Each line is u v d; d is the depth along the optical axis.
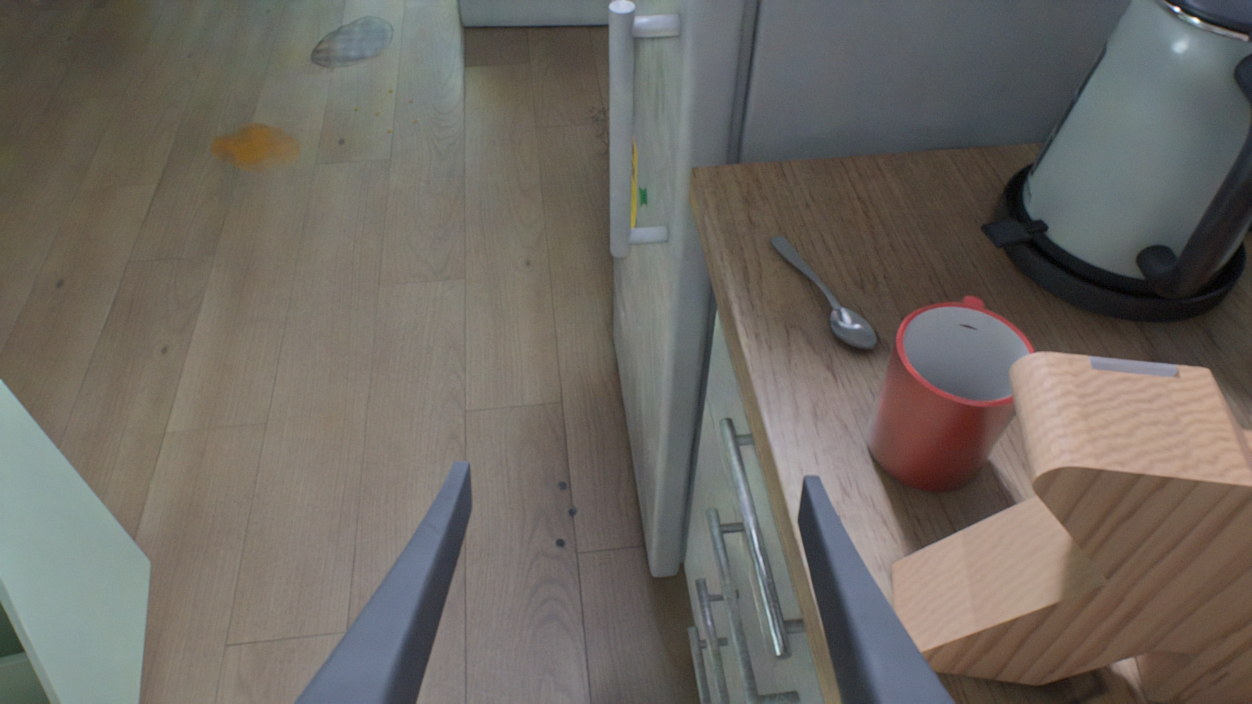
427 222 2.114
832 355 0.629
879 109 0.800
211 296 1.942
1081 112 0.624
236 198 2.171
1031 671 0.459
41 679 1.056
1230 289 0.661
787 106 0.786
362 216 2.127
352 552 1.522
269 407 1.735
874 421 0.556
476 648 1.409
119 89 2.498
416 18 2.779
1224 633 0.403
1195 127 0.560
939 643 0.451
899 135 0.825
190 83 2.521
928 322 0.537
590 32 2.725
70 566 1.166
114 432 1.692
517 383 1.778
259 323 1.887
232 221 2.113
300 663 1.391
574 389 1.768
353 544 1.533
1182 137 0.567
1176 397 0.349
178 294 1.945
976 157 0.789
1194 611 0.392
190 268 2.001
